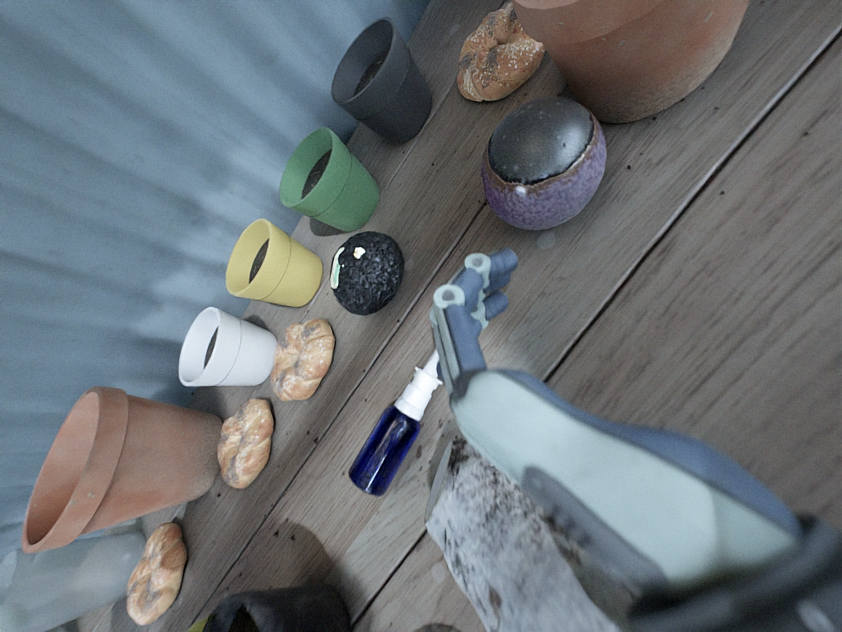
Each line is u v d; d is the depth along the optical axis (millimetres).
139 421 378
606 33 178
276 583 330
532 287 258
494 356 261
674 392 192
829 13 203
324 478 330
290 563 327
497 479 180
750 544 79
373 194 388
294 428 376
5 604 516
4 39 312
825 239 176
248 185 457
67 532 337
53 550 589
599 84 218
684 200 215
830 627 69
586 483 96
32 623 629
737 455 172
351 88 391
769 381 173
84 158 364
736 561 79
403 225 361
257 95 407
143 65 357
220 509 416
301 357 358
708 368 186
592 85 222
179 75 372
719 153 211
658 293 209
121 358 476
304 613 244
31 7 306
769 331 177
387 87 335
